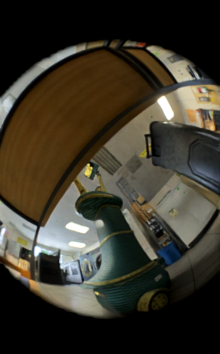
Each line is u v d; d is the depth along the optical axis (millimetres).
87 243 4781
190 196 901
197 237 517
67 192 2615
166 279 137
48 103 229
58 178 461
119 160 2748
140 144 2724
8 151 213
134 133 2468
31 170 361
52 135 338
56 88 191
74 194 2746
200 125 2106
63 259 3831
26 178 360
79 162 470
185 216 813
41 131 297
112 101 354
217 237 159
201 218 613
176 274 205
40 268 535
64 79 170
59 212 2850
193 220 692
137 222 1433
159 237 2706
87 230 3955
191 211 782
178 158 668
